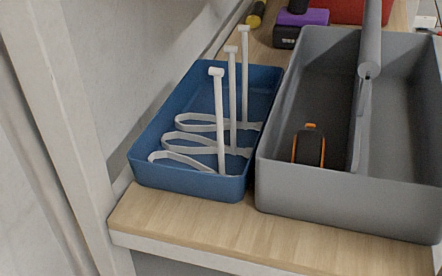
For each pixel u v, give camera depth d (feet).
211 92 2.290
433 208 1.331
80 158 1.391
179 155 1.821
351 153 1.438
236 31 2.949
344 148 1.867
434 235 1.398
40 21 1.111
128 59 2.067
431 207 1.331
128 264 1.889
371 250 1.445
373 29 1.562
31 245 1.575
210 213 1.611
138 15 2.095
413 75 2.285
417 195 1.319
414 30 4.500
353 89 2.214
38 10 1.097
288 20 2.580
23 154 0.849
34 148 0.851
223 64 2.261
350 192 1.394
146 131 1.796
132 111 2.193
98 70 1.826
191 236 1.527
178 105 2.095
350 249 1.452
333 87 2.279
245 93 1.879
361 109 1.489
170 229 1.558
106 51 1.864
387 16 2.826
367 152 1.839
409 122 1.998
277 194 1.504
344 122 2.022
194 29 2.894
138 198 1.693
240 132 1.991
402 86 2.255
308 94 2.235
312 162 1.543
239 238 1.510
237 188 1.565
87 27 1.701
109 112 1.970
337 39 2.291
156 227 1.569
